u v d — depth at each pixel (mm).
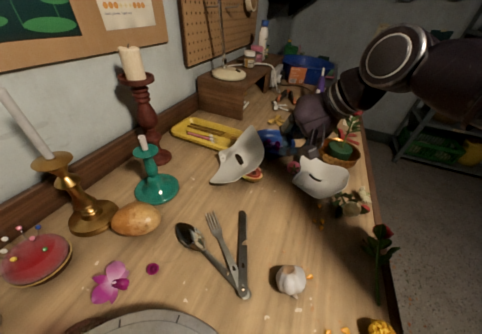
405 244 1409
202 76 745
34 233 374
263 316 308
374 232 383
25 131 264
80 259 347
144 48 512
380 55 232
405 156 2104
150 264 337
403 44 214
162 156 555
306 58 1568
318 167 583
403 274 1243
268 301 324
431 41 212
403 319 1059
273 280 350
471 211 1719
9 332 267
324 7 1909
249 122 784
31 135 269
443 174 2097
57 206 413
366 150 708
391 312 329
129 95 513
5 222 342
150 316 244
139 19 465
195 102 788
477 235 1528
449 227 1563
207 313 305
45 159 295
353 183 566
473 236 1518
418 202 1743
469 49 180
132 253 362
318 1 1898
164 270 346
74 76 386
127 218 352
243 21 955
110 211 408
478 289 1216
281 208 475
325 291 344
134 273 337
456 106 192
